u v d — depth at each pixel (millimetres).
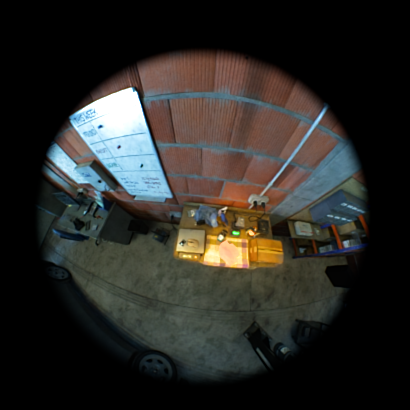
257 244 761
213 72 214
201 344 1002
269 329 1060
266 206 966
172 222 1806
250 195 854
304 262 1536
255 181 696
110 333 798
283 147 427
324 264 1475
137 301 1253
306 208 827
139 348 897
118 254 1580
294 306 1187
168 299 1308
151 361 734
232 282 1443
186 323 1152
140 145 512
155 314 1187
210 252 862
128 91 250
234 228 954
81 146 474
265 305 1250
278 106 272
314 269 1452
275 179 615
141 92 272
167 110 354
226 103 312
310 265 1497
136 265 1518
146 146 520
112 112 320
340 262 1447
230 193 873
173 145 525
